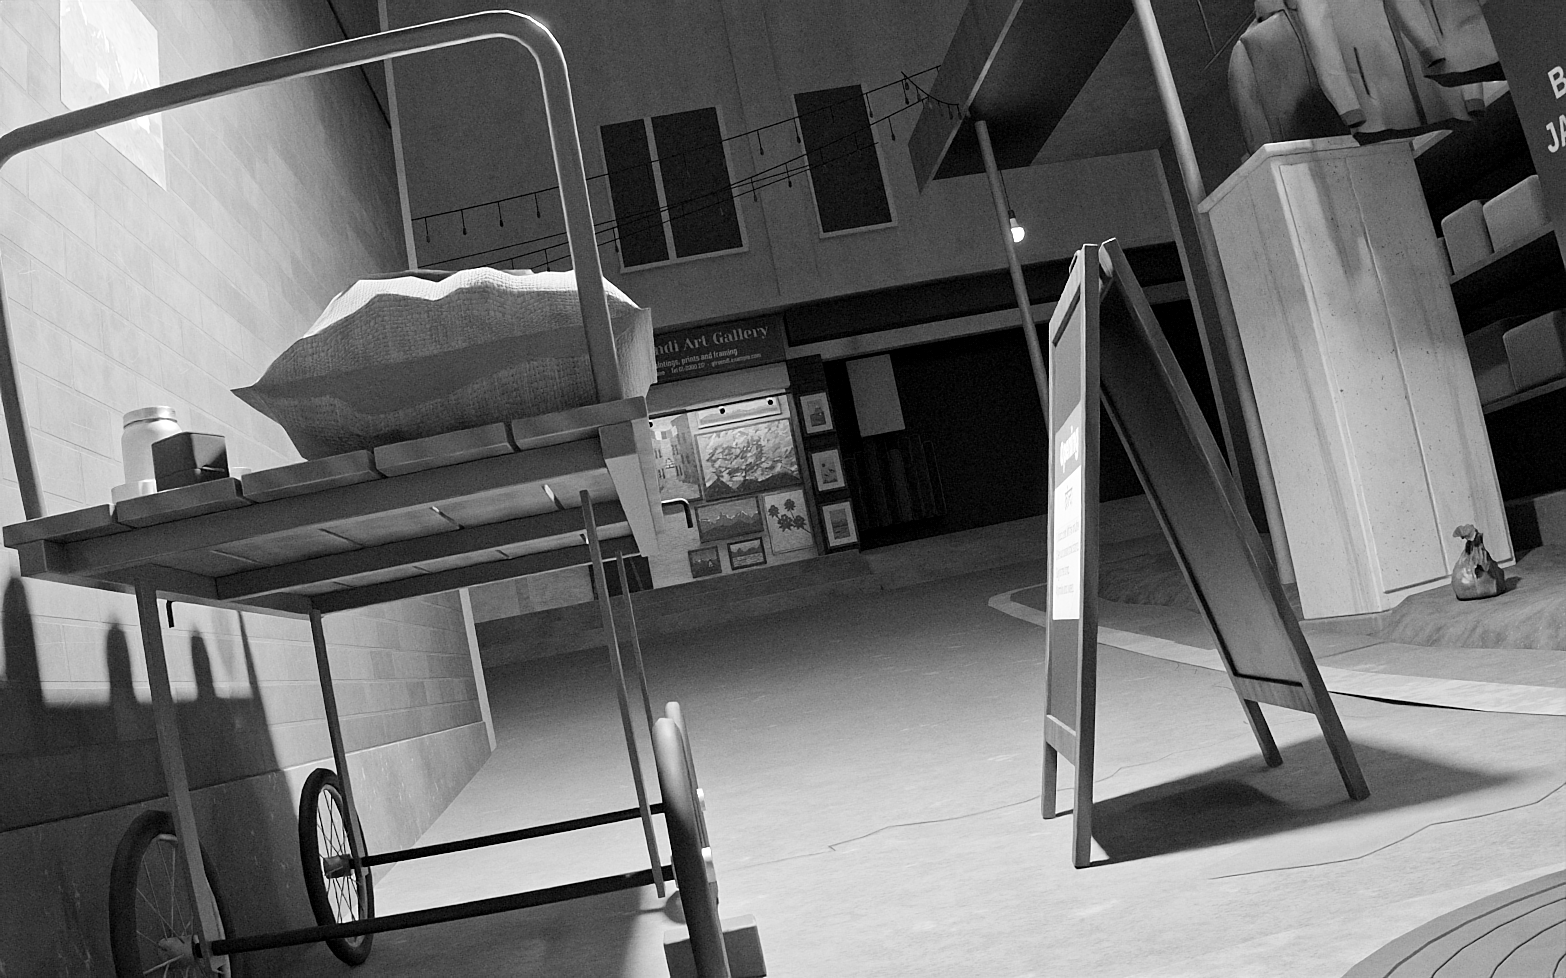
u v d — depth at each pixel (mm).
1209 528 1807
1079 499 1744
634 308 1217
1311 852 1378
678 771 1185
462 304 1211
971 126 6713
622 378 1238
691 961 1383
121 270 1787
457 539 1609
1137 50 6061
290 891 2026
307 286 2997
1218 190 3639
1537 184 3704
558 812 3116
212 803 1769
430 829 3173
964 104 6190
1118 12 5592
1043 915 1404
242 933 1761
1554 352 3752
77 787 1360
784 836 2378
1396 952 955
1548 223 3691
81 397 1579
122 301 1777
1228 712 2673
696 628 9147
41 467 1424
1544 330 3782
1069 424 1878
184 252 2101
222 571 1541
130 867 1131
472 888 2391
